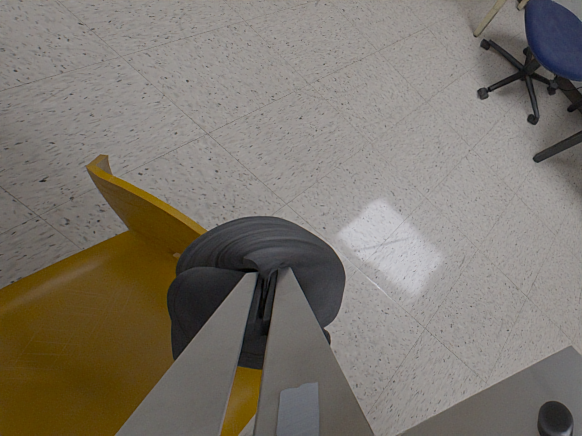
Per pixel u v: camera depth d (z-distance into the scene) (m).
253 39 1.048
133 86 0.830
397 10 1.463
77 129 0.744
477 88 1.561
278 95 1.024
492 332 1.119
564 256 1.453
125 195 0.304
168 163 0.810
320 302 0.196
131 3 0.898
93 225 0.701
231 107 0.937
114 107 0.794
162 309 0.478
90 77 0.791
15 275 0.621
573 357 0.064
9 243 0.631
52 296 0.427
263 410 0.066
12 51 0.734
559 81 1.956
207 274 0.146
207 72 0.937
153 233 0.389
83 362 0.424
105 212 0.718
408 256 1.057
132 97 0.821
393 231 1.061
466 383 1.006
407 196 1.137
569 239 1.513
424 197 1.173
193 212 0.801
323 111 1.086
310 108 1.065
